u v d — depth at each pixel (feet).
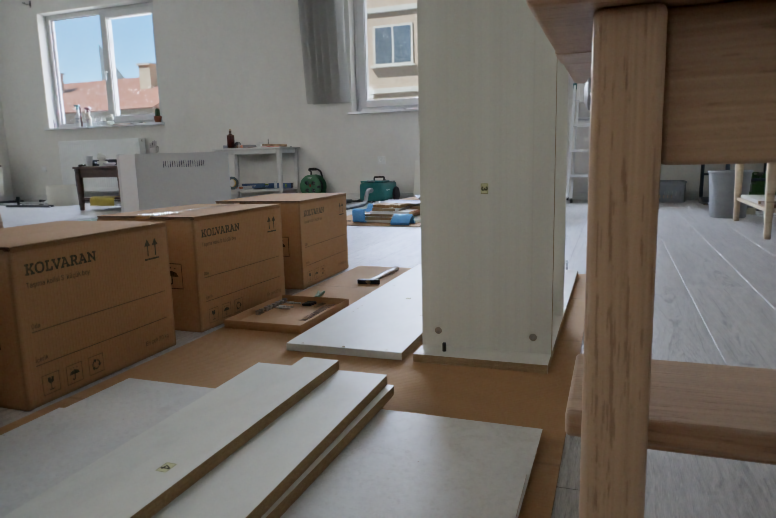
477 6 4.012
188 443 2.646
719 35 0.639
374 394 3.397
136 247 4.489
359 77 20.612
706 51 0.645
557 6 0.637
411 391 3.793
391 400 3.665
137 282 4.509
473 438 3.036
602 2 0.626
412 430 3.143
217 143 22.534
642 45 0.636
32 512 2.259
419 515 2.381
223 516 2.200
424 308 4.488
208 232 5.300
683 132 0.665
